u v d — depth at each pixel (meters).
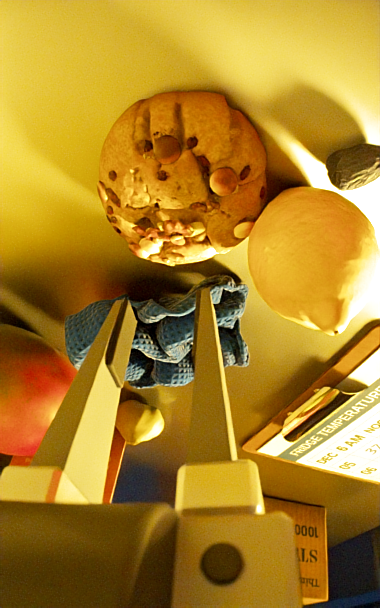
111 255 0.272
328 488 0.490
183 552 0.056
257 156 0.189
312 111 0.191
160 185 0.188
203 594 0.050
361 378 0.320
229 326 0.278
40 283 0.299
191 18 0.168
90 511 0.051
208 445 0.088
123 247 0.266
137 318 0.285
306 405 0.350
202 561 0.053
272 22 0.164
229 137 0.177
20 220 0.261
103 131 0.212
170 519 0.056
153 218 0.210
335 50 0.169
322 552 0.488
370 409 0.347
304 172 0.214
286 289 0.176
